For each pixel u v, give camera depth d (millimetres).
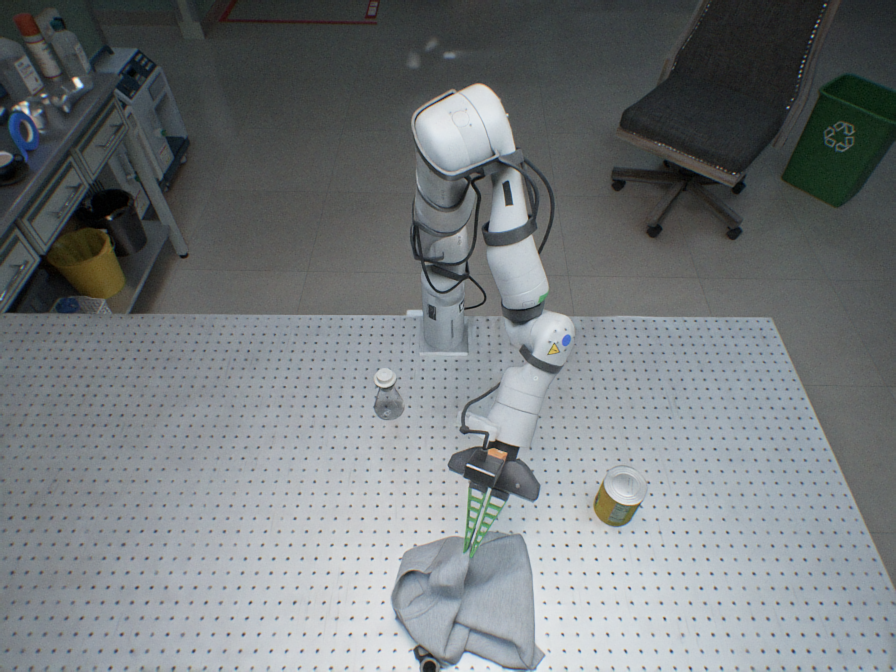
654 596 1010
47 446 1185
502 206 764
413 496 1121
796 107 2566
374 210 2973
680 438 1207
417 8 4529
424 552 1025
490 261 803
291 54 4029
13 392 1262
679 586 1021
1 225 1586
